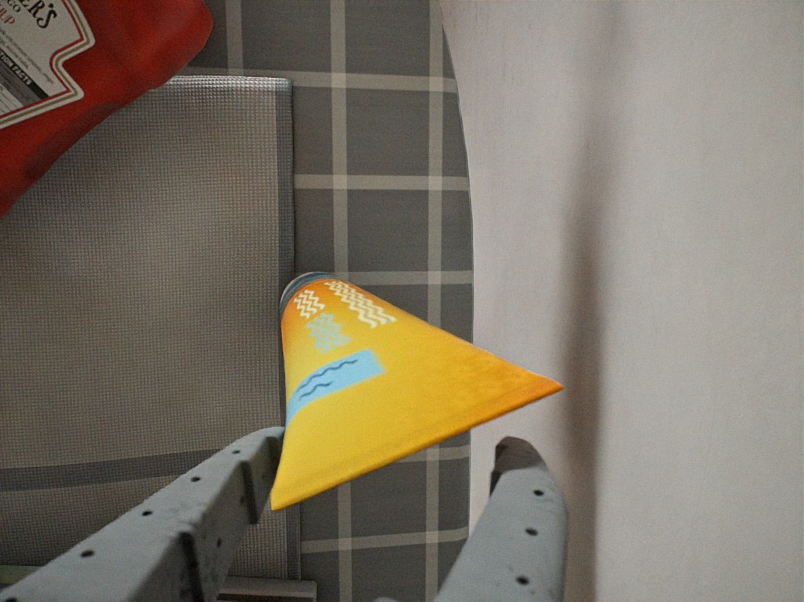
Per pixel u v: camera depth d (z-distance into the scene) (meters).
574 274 0.329
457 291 0.266
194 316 0.248
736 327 0.201
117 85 0.195
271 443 0.108
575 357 0.330
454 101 0.255
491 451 0.500
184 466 0.256
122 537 0.078
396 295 0.262
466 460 0.281
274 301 0.252
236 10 0.235
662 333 0.244
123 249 0.240
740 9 0.196
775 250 0.183
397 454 0.089
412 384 0.104
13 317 0.237
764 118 0.186
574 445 0.333
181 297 0.246
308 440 0.097
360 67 0.246
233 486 0.094
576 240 0.325
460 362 0.107
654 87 0.247
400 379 0.106
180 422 0.253
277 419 0.260
